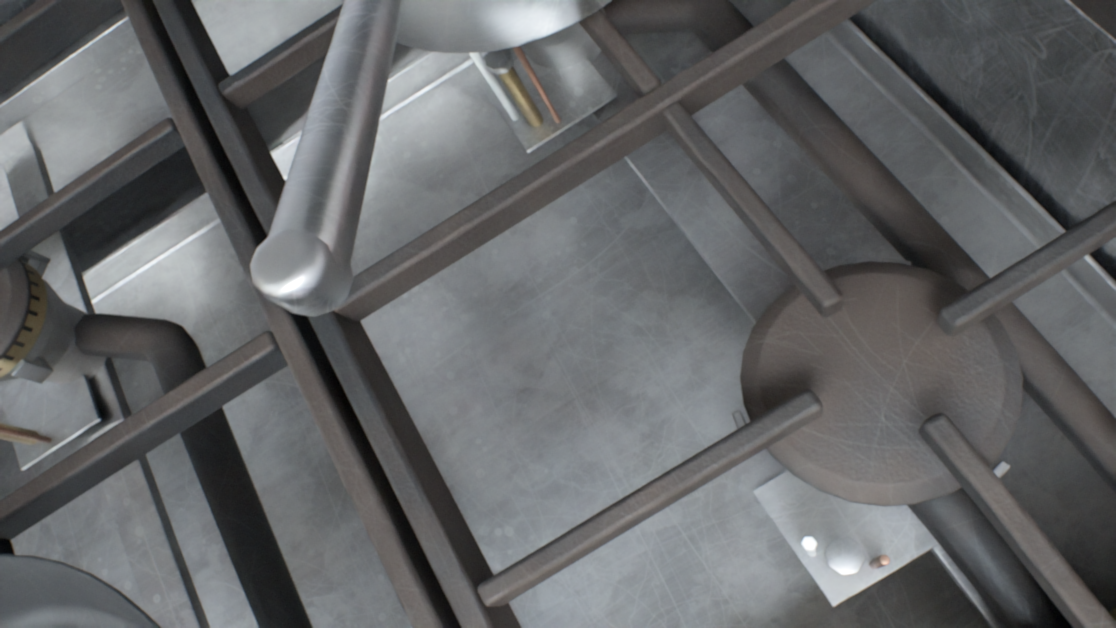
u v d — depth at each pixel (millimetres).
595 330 647
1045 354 402
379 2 286
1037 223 571
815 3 389
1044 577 292
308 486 664
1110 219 325
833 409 354
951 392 345
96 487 714
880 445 346
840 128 467
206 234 774
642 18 530
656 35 722
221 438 506
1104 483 526
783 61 491
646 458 605
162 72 483
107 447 407
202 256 767
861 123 648
